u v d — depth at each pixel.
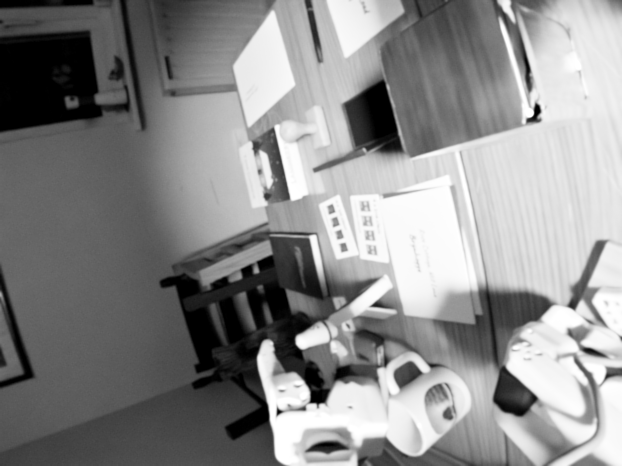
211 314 1.368
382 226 0.484
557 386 0.172
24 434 0.978
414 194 0.417
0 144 1.121
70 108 1.165
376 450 0.192
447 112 0.219
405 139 0.254
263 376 0.237
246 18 1.438
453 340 0.420
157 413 1.086
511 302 0.342
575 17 0.232
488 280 0.362
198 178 1.388
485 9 0.178
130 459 0.837
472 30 0.188
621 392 0.192
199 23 1.318
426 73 0.224
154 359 1.239
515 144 0.305
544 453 0.176
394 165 0.441
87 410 1.095
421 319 0.461
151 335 1.244
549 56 0.201
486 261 0.360
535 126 0.195
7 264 1.015
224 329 1.053
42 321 1.056
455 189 0.370
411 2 0.355
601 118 0.237
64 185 1.132
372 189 0.486
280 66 0.601
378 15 0.395
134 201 1.256
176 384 1.269
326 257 0.623
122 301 1.204
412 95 0.238
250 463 0.759
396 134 0.399
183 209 1.348
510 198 0.322
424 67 0.224
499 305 0.356
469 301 0.381
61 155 1.132
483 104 0.196
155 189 1.299
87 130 1.183
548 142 0.278
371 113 0.437
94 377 1.123
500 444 0.382
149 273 1.263
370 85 0.441
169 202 1.323
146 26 1.312
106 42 1.343
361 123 0.457
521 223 0.317
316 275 0.630
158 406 1.136
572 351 0.207
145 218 1.272
